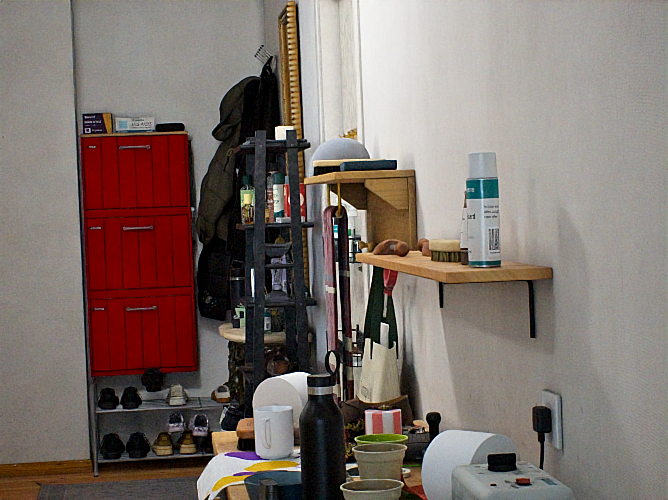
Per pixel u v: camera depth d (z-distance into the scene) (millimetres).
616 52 1932
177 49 7272
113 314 7085
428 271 2398
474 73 2759
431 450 2309
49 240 6998
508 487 2002
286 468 2787
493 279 2266
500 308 2633
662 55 1762
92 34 7217
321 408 2313
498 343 2659
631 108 1882
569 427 2226
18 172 6972
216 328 7330
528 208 2410
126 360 7100
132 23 7240
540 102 2311
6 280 6977
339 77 5070
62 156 6996
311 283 5696
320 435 2305
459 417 3028
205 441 7014
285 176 5449
